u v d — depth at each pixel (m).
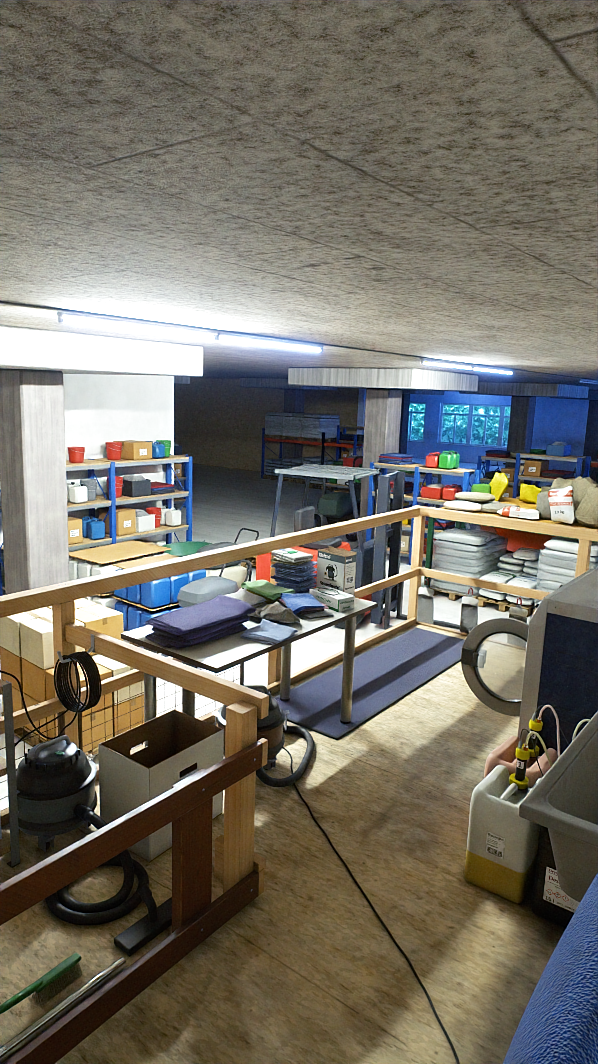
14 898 1.699
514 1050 0.218
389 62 1.088
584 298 3.456
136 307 4.522
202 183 1.759
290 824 3.008
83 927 2.395
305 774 3.407
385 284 3.241
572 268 2.698
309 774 3.408
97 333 6.855
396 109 1.265
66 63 1.130
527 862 2.553
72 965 2.170
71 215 2.138
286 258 2.700
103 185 1.808
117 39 1.046
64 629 3.067
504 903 2.580
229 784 2.301
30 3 0.956
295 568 3.950
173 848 2.219
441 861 2.802
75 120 1.371
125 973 2.057
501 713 3.758
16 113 1.346
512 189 1.718
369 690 4.391
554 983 0.235
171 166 1.634
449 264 2.705
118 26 1.008
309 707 4.123
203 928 2.302
